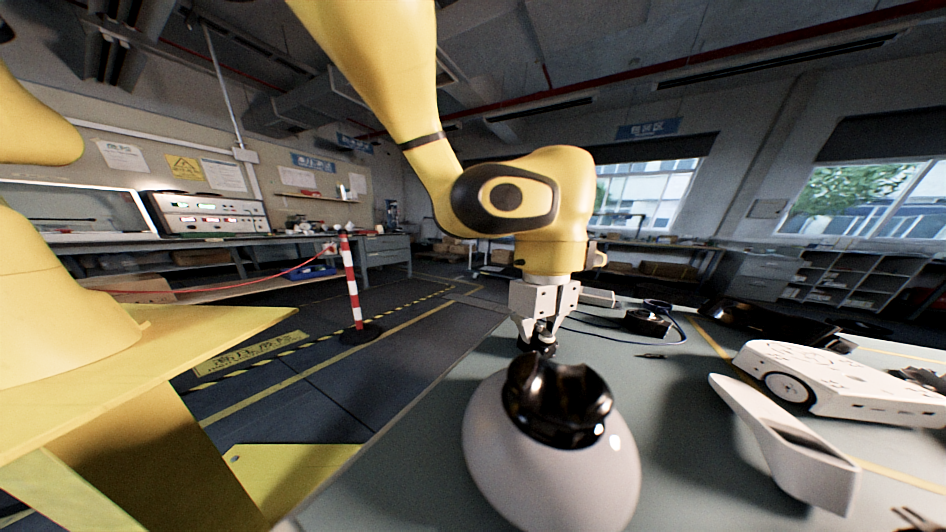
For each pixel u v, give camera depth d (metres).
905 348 0.381
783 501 0.154
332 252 1.986
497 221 0.194
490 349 0.323
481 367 0.282
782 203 2.576
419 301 2.070
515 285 0.281
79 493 0.261
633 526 0.138
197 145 1.599
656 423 0.212
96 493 0.262
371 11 0.147
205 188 1.697
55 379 0.216
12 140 0.206
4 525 0.523
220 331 0.314
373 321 1.632
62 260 2.194
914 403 0.204
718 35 1.864
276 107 2.447
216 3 1.777
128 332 0.279
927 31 1.746
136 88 2.284
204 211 1.464
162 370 0.234
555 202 0.205
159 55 2.343
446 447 0.181
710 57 1.678
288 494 0.598
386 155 4.872
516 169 0.192
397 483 0.155
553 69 2.359
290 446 0.721
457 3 1.253
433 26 0.176
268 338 1.344
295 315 1.664
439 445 0.182
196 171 1.640
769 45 1.543
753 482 0.165
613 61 2.208
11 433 0.164
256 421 0.812
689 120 2.782
